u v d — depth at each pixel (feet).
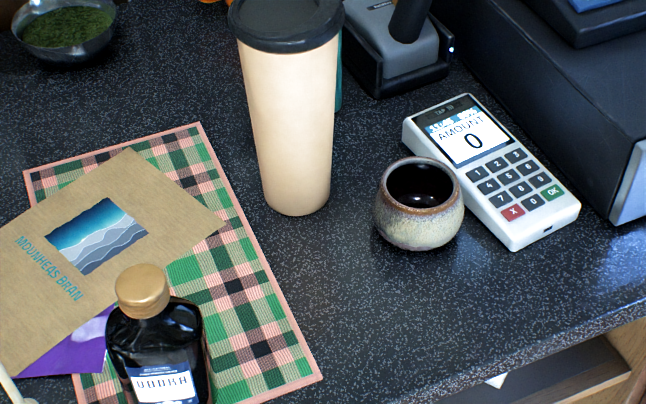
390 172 2.226
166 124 2.640
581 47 2.329
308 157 2.169
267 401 1.947
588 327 2.106
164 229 2.306
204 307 2.123
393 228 2.171
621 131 2.117
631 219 2.278
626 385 3.026
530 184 2.314
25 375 1.998
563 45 2.356
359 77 2.736
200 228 2.305
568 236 2.288
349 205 2.382
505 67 2.566
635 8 2.345
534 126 2.511
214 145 2.568
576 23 2.297
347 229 2.318
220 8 3.092
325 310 2.127
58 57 2.729
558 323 2.088
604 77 2.253
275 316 2.100
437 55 2.712
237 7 1.943
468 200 2.320
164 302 1.623
